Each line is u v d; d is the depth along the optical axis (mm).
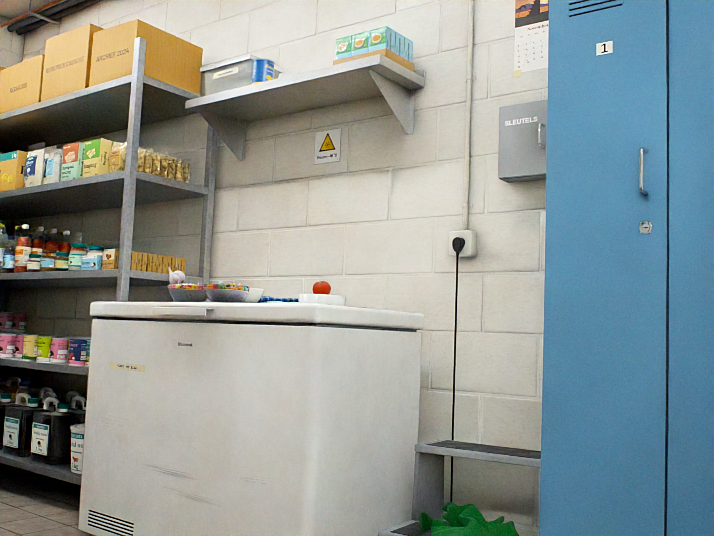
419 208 2713
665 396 1676
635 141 1773
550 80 1921
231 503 2223
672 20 1746
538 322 2394
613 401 1746
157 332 2509
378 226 2817
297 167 3098
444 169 2665
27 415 3387
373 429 2285
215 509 2262
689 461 1632
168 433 2426
